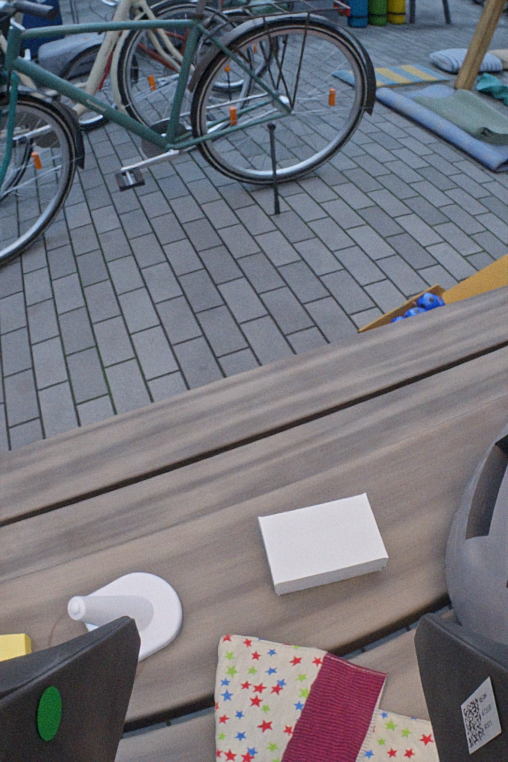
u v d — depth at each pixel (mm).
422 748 290
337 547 371
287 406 876
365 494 396
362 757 287
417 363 915
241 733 298
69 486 803
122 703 118
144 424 872
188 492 786
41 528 757
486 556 297
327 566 362
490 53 3314
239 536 410
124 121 1726
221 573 391
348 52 1806
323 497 427
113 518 764
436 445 449
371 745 292
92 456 837
